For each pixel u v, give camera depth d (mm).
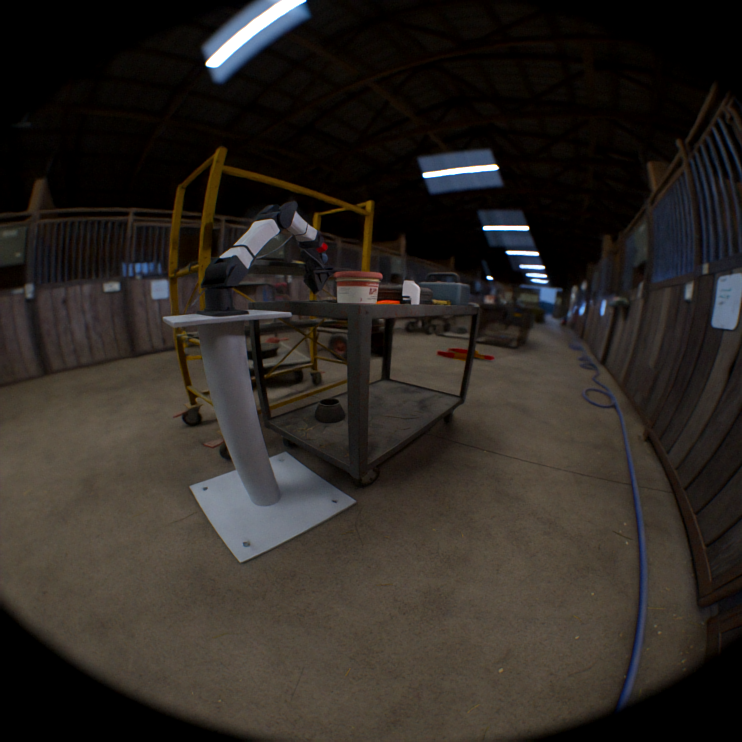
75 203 2240
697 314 787
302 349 3088
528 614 324
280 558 511
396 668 205
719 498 357
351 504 755
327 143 3540
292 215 611
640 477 794
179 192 722
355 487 856
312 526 641
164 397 1452
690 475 570
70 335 1720
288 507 710
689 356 846
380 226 8859
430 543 606
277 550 538
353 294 630
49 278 1757
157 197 3555
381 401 1276
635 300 1978
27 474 432
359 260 5257
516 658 199
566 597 350
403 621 342
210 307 479
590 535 555
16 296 1034
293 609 352
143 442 927
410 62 815
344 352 2569
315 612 353
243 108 1949
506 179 5379
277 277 3916
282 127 2756
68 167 1290
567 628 251
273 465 924
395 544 602
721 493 360
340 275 613
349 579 468
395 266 6443
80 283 1651
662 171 1005
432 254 12137
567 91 1286
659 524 509
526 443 1168
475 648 248
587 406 1620
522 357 3190
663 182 912
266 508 690
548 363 2931
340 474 926
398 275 6777
